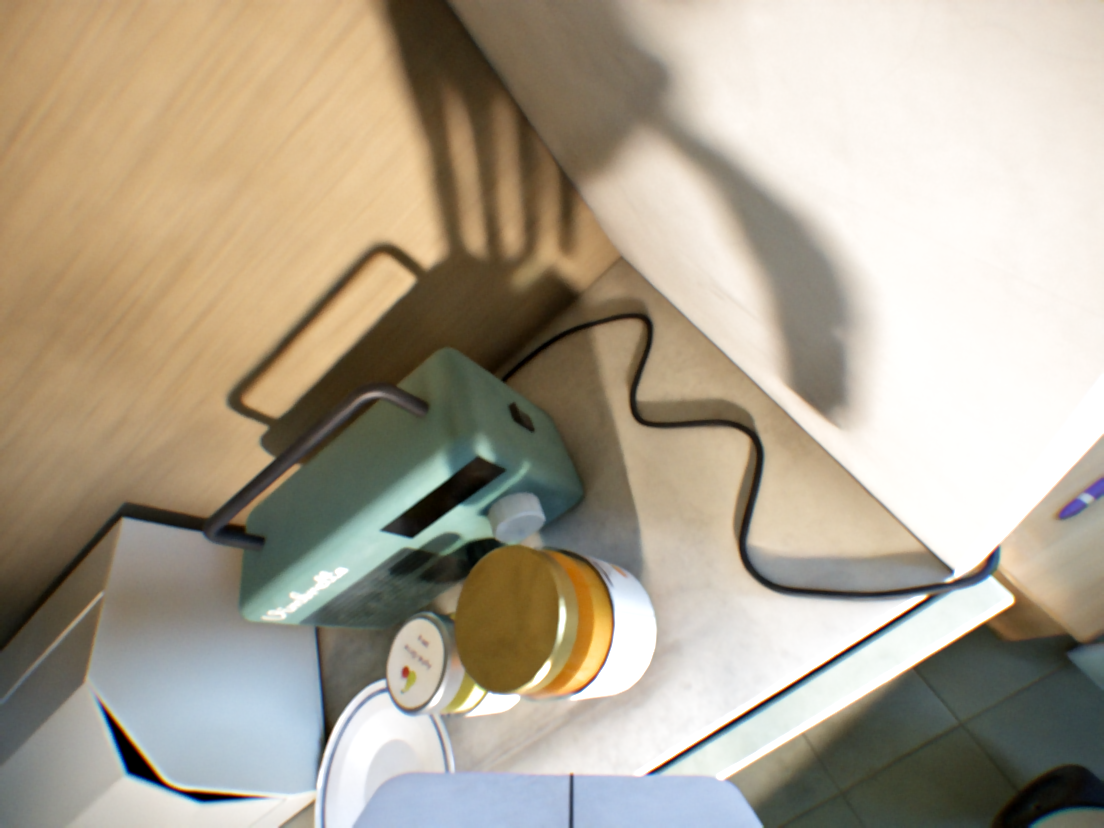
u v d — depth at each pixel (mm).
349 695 396
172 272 295
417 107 290
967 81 52
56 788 300
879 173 74
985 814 765
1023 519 560
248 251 305
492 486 285
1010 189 57
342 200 308
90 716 295
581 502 349
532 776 105
